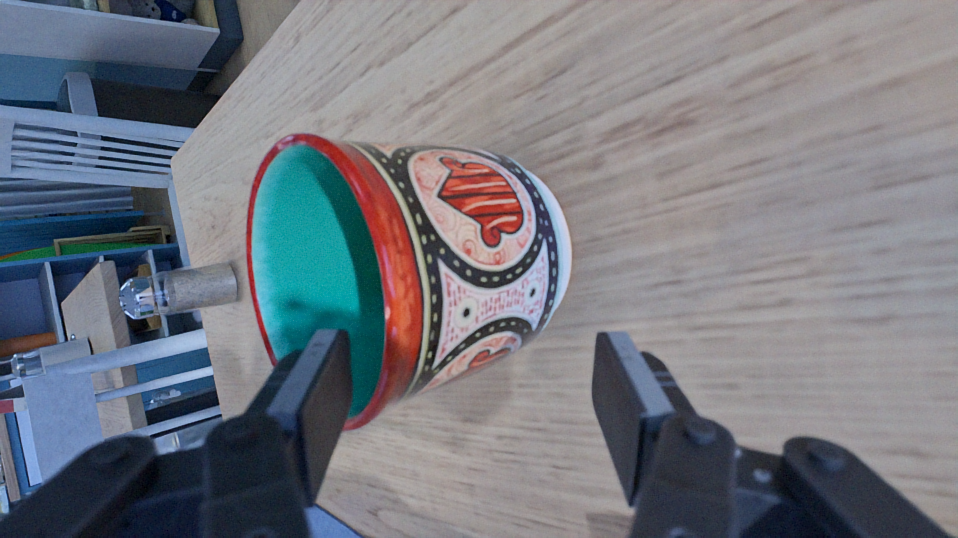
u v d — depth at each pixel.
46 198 2.914
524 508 0.249
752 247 0.162
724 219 0.167
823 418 0.154
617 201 0.193
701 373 0.179
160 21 1.897
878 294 0.141
